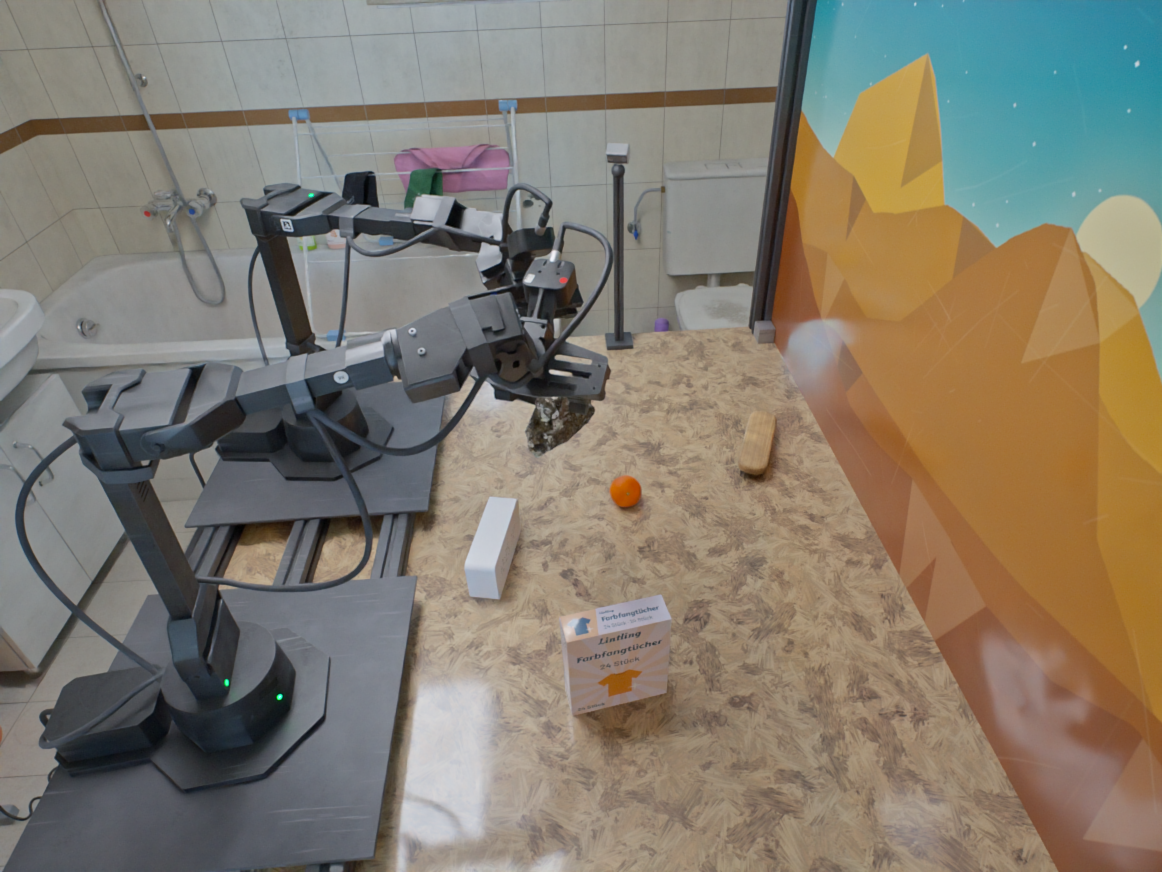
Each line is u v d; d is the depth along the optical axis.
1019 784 0.807
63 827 0.770
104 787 0.804
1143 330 0.596
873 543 1.119
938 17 0.867
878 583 1.057
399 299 2.741
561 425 0.845
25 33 2.222
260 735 0.834
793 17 1.246
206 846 0.751
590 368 0.735
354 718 0.861
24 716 1.820
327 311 2.755
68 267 2.515
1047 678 0.746
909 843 0.775
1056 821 0.747
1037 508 0.744
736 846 0.778
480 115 2.428
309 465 1.225
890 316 1.041
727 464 1.279
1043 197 0.705
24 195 2.327
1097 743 0.680
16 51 2.251
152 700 0.827
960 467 0.884
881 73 1.020
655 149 2.522
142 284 2.616
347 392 1.266
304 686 0.887
